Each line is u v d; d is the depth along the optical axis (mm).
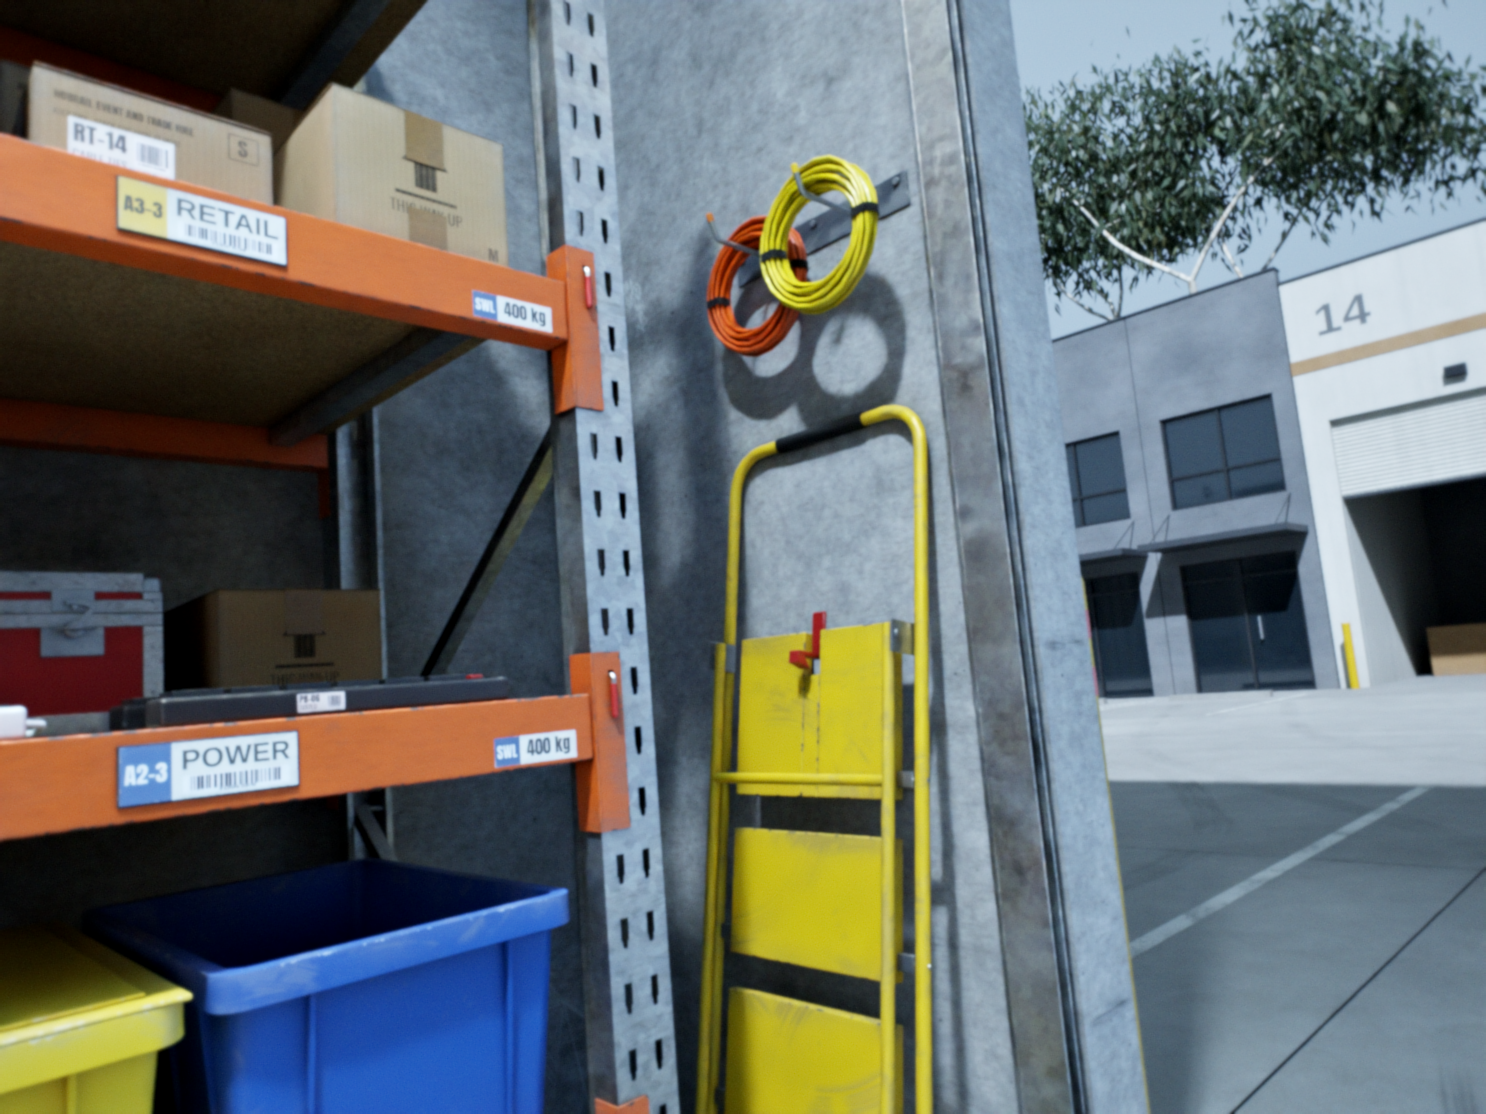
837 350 1737
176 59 1686
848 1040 1447
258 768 944
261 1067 949
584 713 1213
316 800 1859
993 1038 1476
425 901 1424
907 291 1631
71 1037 833
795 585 1792
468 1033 1097
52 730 1174
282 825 1811
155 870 1663
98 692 1214
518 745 1144
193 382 1501
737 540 1850
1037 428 1531
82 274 1120
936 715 1566
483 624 2154
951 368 1486
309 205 1166
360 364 1483
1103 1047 1400
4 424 1500
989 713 1422
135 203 942
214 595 1332
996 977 1476
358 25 1595
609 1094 1179
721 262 1852
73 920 1576
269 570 1861
